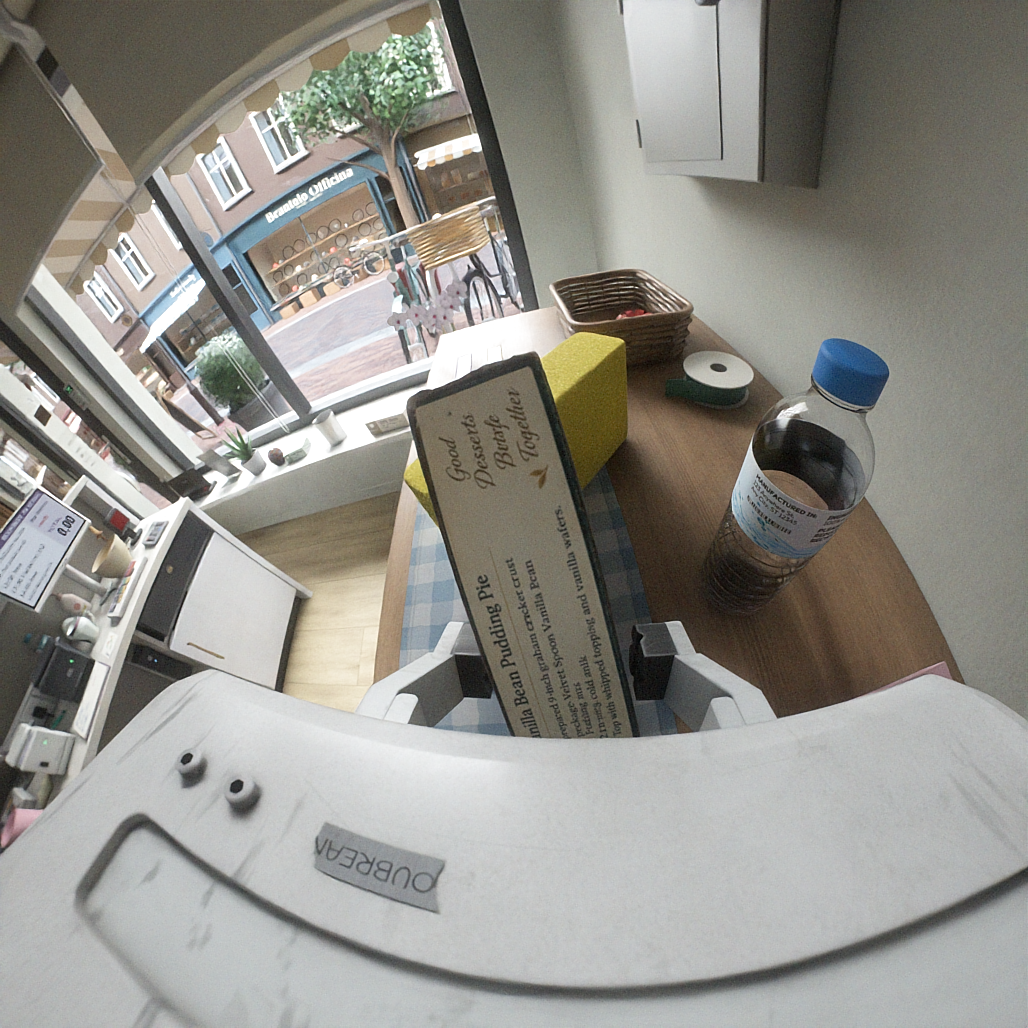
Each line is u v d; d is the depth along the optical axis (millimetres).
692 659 76
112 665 482
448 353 539
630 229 580
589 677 73
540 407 72
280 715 52
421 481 192
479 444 75
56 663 388
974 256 67
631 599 225
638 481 286
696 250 382
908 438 158
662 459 294
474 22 344
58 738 314
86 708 399
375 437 1176
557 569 73
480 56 418
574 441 244
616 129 412
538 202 776
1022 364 63
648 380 370
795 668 166
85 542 728
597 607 72
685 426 313
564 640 73
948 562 131
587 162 637
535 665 75
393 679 75
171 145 372
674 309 382
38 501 469
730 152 163
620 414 283
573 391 215
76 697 415
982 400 91
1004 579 87
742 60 94
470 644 90
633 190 482
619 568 241
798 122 111
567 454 72
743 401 314
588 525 72
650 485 280
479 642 76
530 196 760
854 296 168
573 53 368
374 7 274
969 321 84
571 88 477
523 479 73
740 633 191
